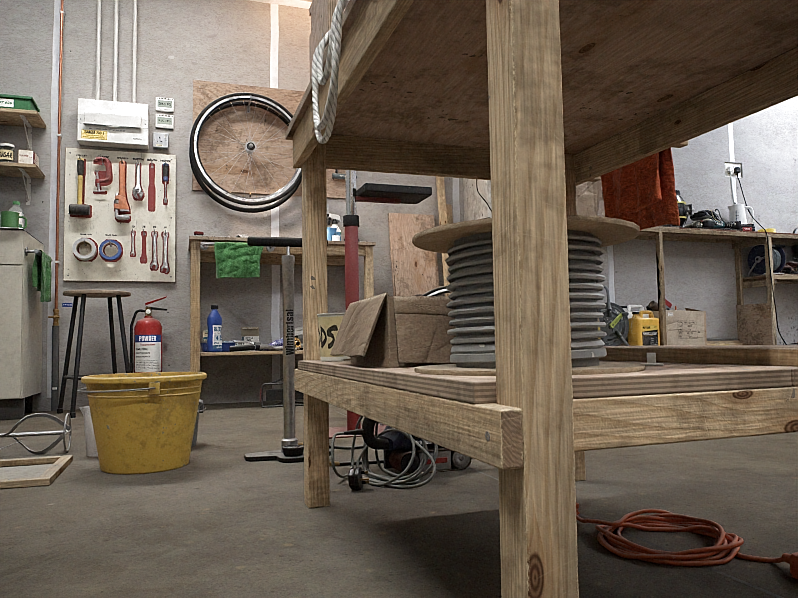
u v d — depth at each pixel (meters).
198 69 3.843
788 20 0.920
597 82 1.136
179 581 0.917
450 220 4.261
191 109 3.816
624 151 1.402
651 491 1.406
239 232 3.861
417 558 1.000
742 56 1.038
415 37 0.957
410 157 1.451
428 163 1.464
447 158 1.480
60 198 3.557
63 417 3.119
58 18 3.610
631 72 1.095
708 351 0.800
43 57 3.573
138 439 1.690
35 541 1.116
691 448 1.938
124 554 1.040
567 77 1.113
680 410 0.593
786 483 1.452
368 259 3.663
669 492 1.393
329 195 4.039
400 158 1.443
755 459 1.743
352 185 2.480
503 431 0.483
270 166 3.931
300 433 2.428
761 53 1.027
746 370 0.625
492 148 0.539
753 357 0.734
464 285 0.686
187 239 3.762
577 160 1.570
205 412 3.251
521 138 0.504
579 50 1.009
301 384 1.286
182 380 1.732
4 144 3.287
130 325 3.532
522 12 0.512
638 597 0.831
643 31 0.949
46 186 3.538
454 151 1.487
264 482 1.573
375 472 1.672
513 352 0.504
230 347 3.448
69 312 3.537
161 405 1.707
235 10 3.937
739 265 5.047
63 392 3.324
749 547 1.017
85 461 1.900
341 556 1.016
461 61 1.042
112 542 1.105
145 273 3.657
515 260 0.501
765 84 1.060
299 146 1.317
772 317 4.758
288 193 3.852
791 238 4.871
